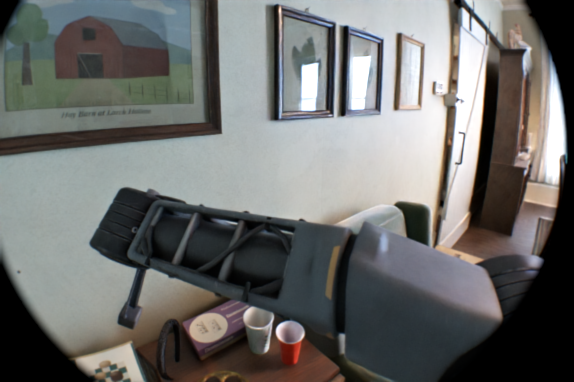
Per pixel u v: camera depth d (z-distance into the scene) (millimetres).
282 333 622
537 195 3161
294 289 144
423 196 1800
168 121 639
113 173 581
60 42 472
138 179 618
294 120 912
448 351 105
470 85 2044
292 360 588
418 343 112
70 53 487
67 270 535
